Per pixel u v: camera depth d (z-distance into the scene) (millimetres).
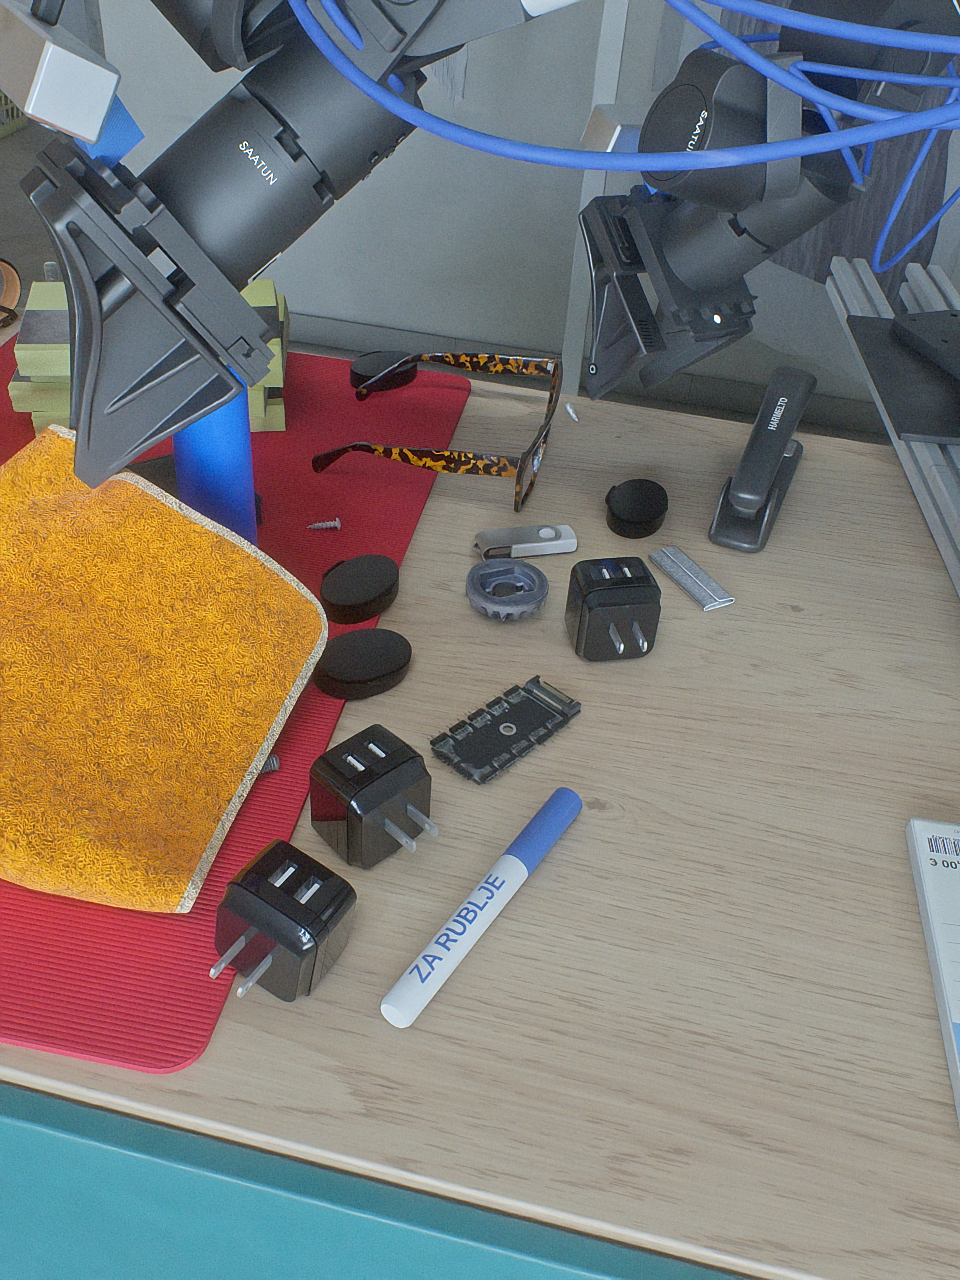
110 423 478
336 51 333
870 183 622
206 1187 406
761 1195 399
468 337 2912
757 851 522
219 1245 434
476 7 385
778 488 758
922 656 641
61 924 464
